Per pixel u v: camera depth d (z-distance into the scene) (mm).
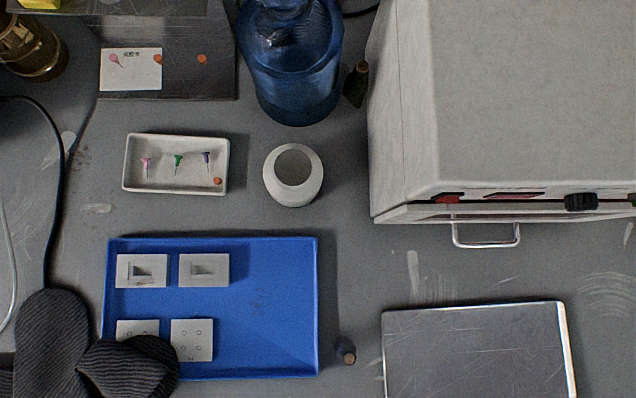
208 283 446
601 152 262
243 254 466
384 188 403
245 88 501
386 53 389
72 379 415
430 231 486
